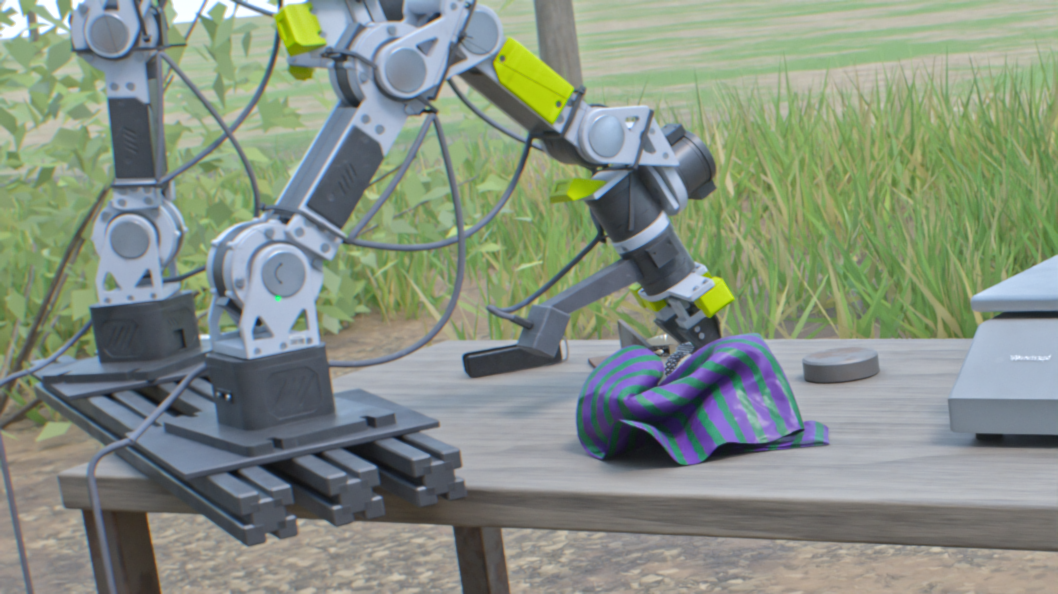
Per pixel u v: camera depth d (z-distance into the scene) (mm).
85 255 6682
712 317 1912
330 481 1548
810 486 1548
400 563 4056
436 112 1729
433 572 3972
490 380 2075
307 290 1673
